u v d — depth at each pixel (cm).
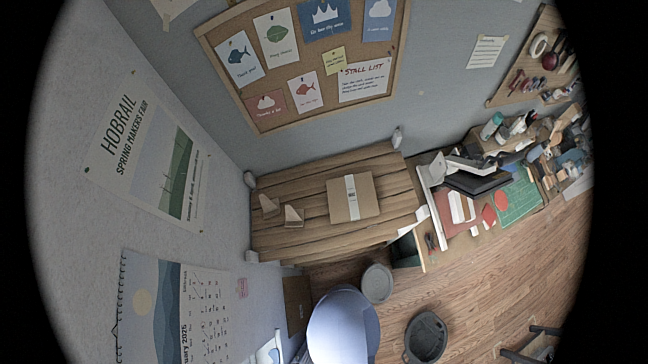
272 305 100.0
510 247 138.3
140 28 31.9
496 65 57.3
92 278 19.0
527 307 107.0
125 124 32.0
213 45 42.9
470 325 125.8
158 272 35.3
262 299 89.8
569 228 109.7
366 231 80.4
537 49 41.5
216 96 57.8
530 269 120.0
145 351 24.6
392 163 89.6
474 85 68.3
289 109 68.9
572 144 66.4
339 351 70.8
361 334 73.8
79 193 19.4
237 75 52.5
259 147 85.4
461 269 149.6
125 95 32.0
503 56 52.7
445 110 82.6
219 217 69.6
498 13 37.8
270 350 87.7
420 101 75.7
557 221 121.3
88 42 20.1
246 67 51.1
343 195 85.3
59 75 14.7
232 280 68.2
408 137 99.1
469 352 115.5
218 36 41.4
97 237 22.0
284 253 84.3
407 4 39.7
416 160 113.8
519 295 116.0
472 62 56.9
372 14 42.9
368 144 98.9
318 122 78.9
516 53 50.1
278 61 51.6
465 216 76.9
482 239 84.7
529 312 103.8
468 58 55.7
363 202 82.1
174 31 36.6
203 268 52.4
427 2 39.9
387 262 172.9
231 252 72.7
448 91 71.3
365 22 44.7
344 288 120.1
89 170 22.0
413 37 49.9
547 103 64.0
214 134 72.2
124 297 24.4
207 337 44.7
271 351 87.4
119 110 30.2
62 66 15.0
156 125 42.8
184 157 54.3
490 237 83.4
